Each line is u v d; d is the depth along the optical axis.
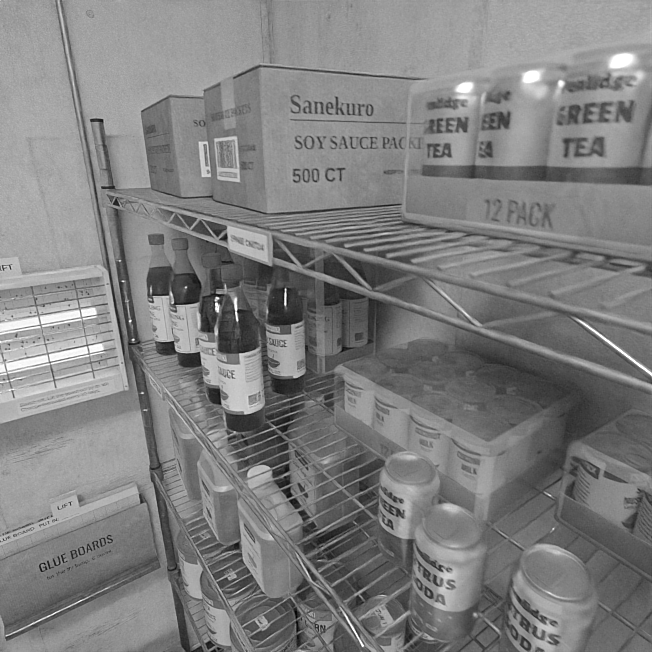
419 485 0.491
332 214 0.553
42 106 0.985
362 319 1.023
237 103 0.575
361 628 0.470
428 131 0.419
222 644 1.209
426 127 0.422
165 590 1.525
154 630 1.545
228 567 1.246
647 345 0.631
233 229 0.506
